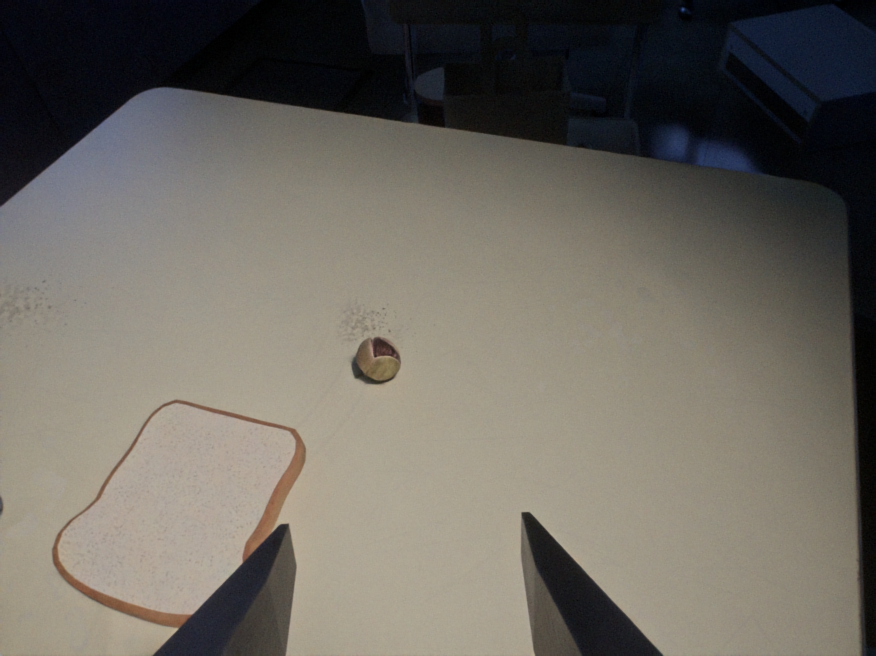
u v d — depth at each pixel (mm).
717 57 2043
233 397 408
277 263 486
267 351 431
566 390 392
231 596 94
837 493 338
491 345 419
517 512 344
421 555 333
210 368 425
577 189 515
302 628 315
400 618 314
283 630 105
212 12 2154
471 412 387
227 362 427
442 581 324
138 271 492
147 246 510
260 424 376
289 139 594
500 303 442
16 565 347
